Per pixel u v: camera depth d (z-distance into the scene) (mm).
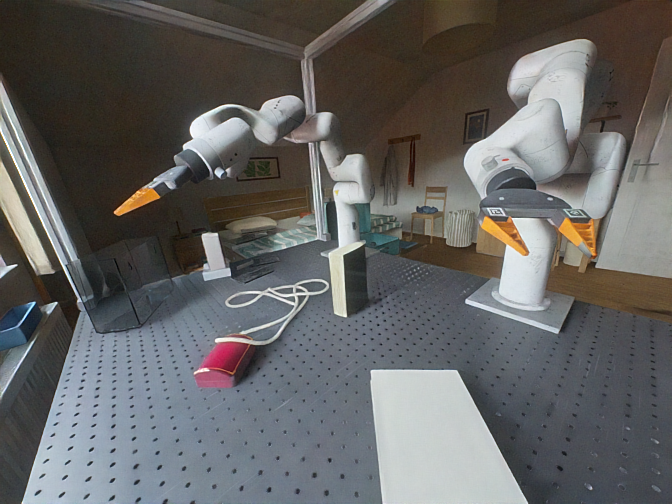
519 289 607
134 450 359
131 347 591
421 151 4057
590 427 344
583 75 439
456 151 3642
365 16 847
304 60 1127
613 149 482
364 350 525
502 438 339
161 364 528
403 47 2761
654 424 341
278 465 327
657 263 2329
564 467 302
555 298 639
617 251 2486
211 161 470
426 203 4230
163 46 1966
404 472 287
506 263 627
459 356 490
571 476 293
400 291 763
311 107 1190
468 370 455
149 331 650
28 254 1087
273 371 487
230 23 2001
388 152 4424
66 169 2462
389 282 828
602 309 601
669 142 2091
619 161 476
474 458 297
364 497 289
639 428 338
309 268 1002
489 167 385
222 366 453
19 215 1038
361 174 901
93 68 1917
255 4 1896
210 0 1811
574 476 293
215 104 2659
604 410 365
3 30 1536
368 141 4768
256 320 665
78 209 2576
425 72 3520
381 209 5032
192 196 3210
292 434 366
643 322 545
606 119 2368
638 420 348
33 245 1083
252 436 367
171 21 802
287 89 2850
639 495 272
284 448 348
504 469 284
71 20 1618
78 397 460
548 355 475
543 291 601
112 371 517
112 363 541
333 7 1999
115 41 1815
